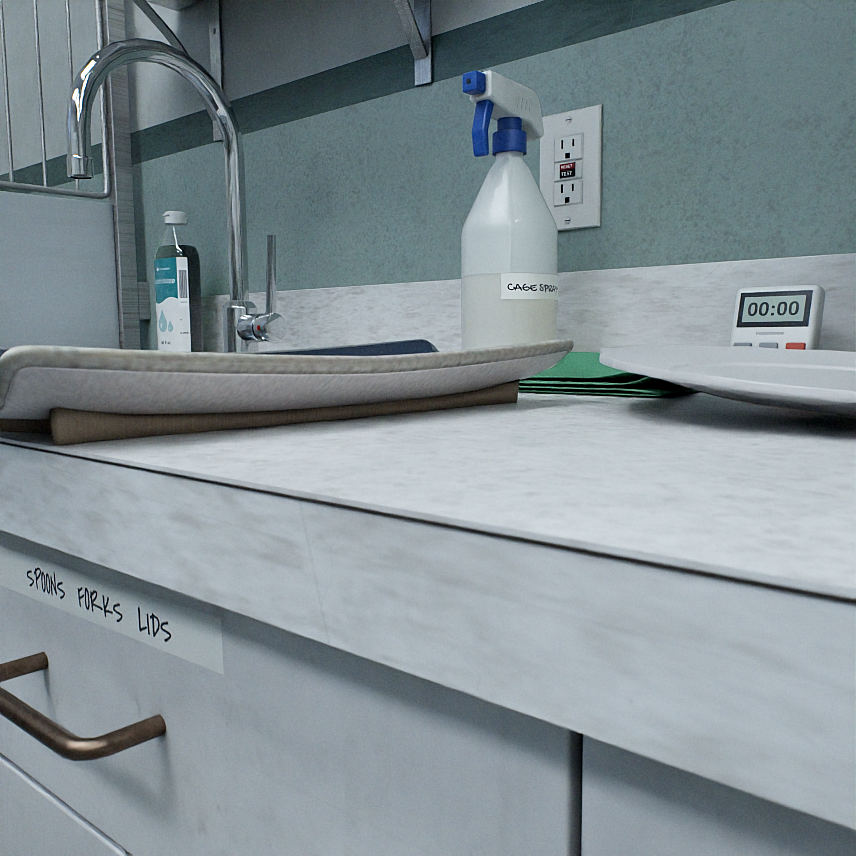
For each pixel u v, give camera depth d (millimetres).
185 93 1256
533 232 728
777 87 700
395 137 987
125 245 1336
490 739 205
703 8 735
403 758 226
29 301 1240
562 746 191
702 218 752
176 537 254
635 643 153
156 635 306
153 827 322
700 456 266
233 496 232
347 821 244
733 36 720
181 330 1172
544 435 326
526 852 201
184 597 292
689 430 338
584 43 814
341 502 203
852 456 264
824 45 673
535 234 729
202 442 313
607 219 815
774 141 706
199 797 297
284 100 1110
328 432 343
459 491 210
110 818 345
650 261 789
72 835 371
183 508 250
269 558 224
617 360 383
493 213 731
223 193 1217
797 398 312
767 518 176
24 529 327
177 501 252
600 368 641
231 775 282
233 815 284
